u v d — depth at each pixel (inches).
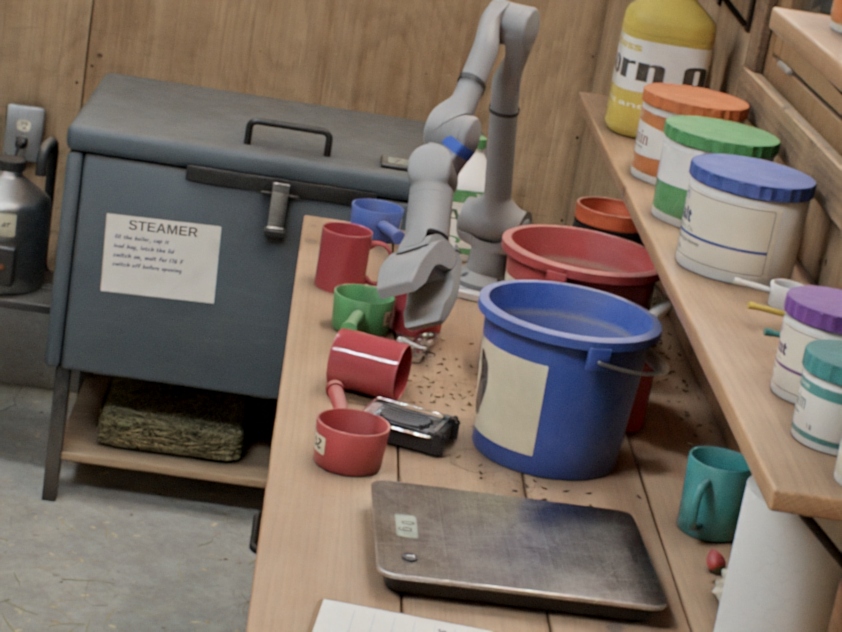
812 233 99.54
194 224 163.01
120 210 162.50
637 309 102.16
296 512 89.77
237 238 163.51
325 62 186.94
